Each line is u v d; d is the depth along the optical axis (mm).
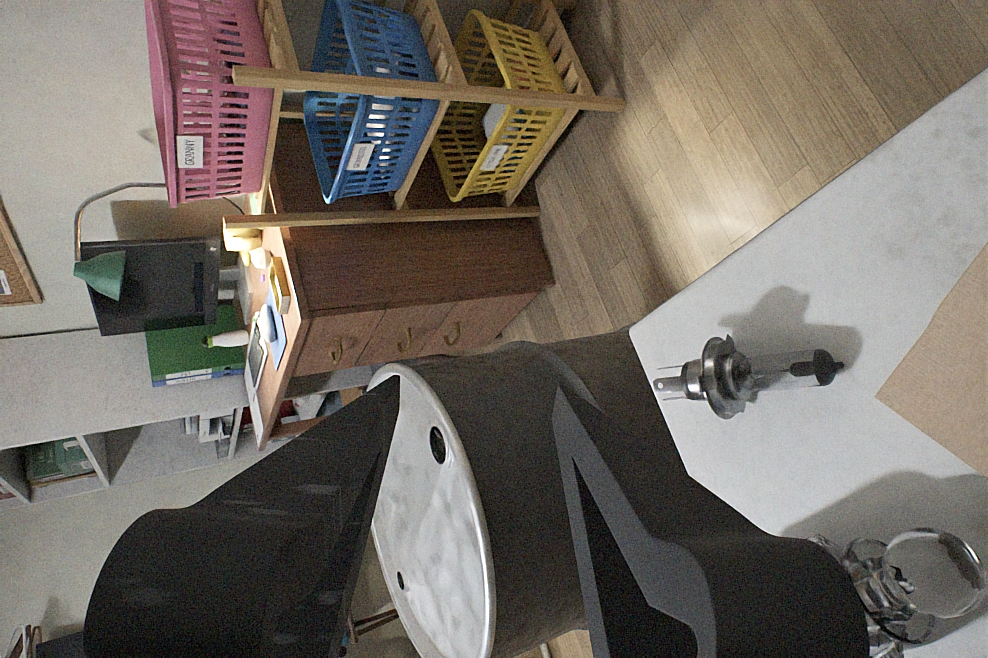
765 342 310
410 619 1005
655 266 1413
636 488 102
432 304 1565
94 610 67
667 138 1334
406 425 935
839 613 73
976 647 243
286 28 1103
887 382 255
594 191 1567
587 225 1608
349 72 1470
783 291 298
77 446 2384
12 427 2053
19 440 2046
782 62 1082
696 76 1247
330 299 1448
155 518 75
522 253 1762
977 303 223
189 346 2261
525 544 743
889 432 262
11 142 1436
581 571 121
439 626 917
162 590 68
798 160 1079
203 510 85
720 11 1179
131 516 2855
